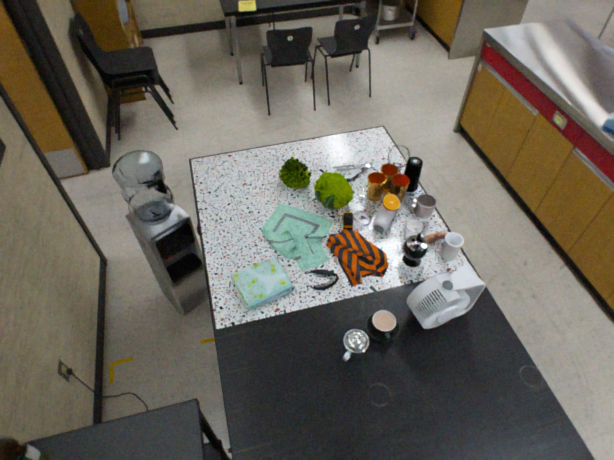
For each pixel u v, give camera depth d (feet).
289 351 5.157
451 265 5.958
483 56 10.731
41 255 6.558
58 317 6.697
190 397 7.735
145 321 8.714
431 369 5.009
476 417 4.662
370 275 5.852
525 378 4.935
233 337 5.275
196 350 8.313
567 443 4.487
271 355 5.125
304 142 7.690
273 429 4.590
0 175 5.821
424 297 5.089
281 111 13.356
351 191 6.531
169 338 8.474
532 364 5.042
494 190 11.106
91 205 10.798
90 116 10.908
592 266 8.741
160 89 14.176
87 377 7.324
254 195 6.840
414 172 6.469
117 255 9.789
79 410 6.742
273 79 14.544
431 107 13.480
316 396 4.813
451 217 10.509
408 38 16.400
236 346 5.200
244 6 12.535
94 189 11.166
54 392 6.062
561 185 9.112
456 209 10.679
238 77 14.123
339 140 7.725
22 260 5.944
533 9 18.065
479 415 4.675
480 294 5.659
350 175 7.026
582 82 8.869
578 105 8.338
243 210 6.632
